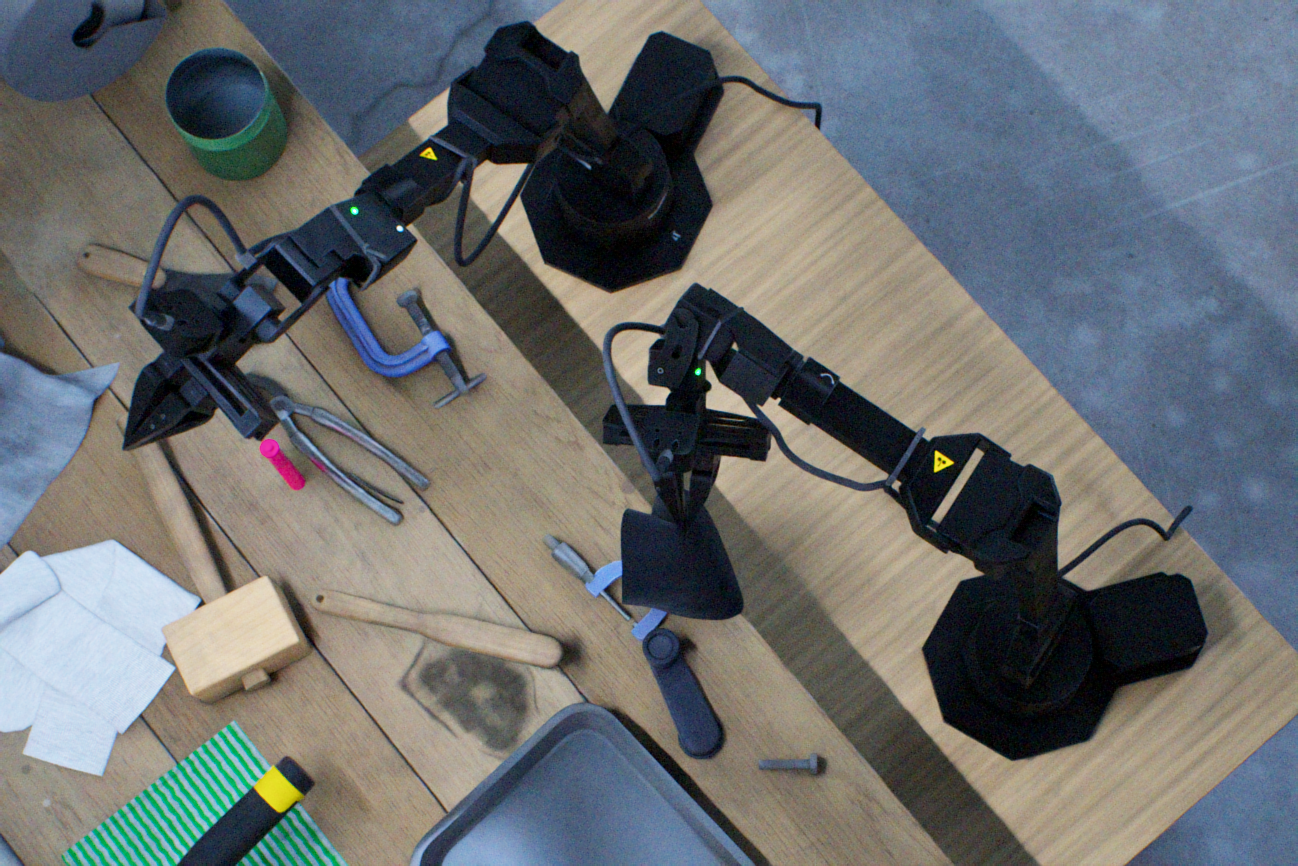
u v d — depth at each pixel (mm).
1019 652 1859
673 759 1839
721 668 1856
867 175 2872
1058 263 2843
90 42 1894
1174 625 1988
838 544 2062
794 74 2905
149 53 1987
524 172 1961
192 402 1539
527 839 1822
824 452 2082
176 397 1535
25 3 1767
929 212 2860
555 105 1699
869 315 2114
